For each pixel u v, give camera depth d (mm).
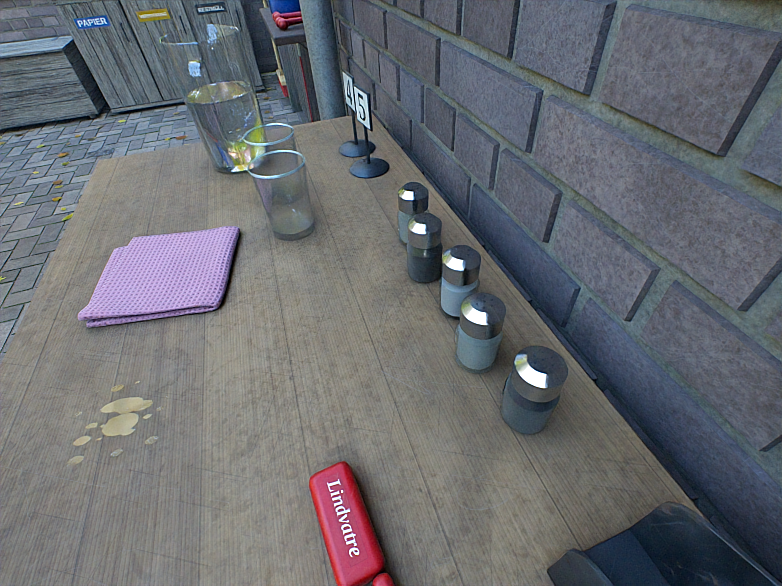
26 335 439
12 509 306
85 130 3361
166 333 429
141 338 426
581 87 326
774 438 252
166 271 488
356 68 1025
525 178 435
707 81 234
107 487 314
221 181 673
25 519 300
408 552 272
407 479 306
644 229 302
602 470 303
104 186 683
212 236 535
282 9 1488
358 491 287
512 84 414
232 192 644
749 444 275
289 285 474
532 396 288
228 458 326
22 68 3166
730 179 242
